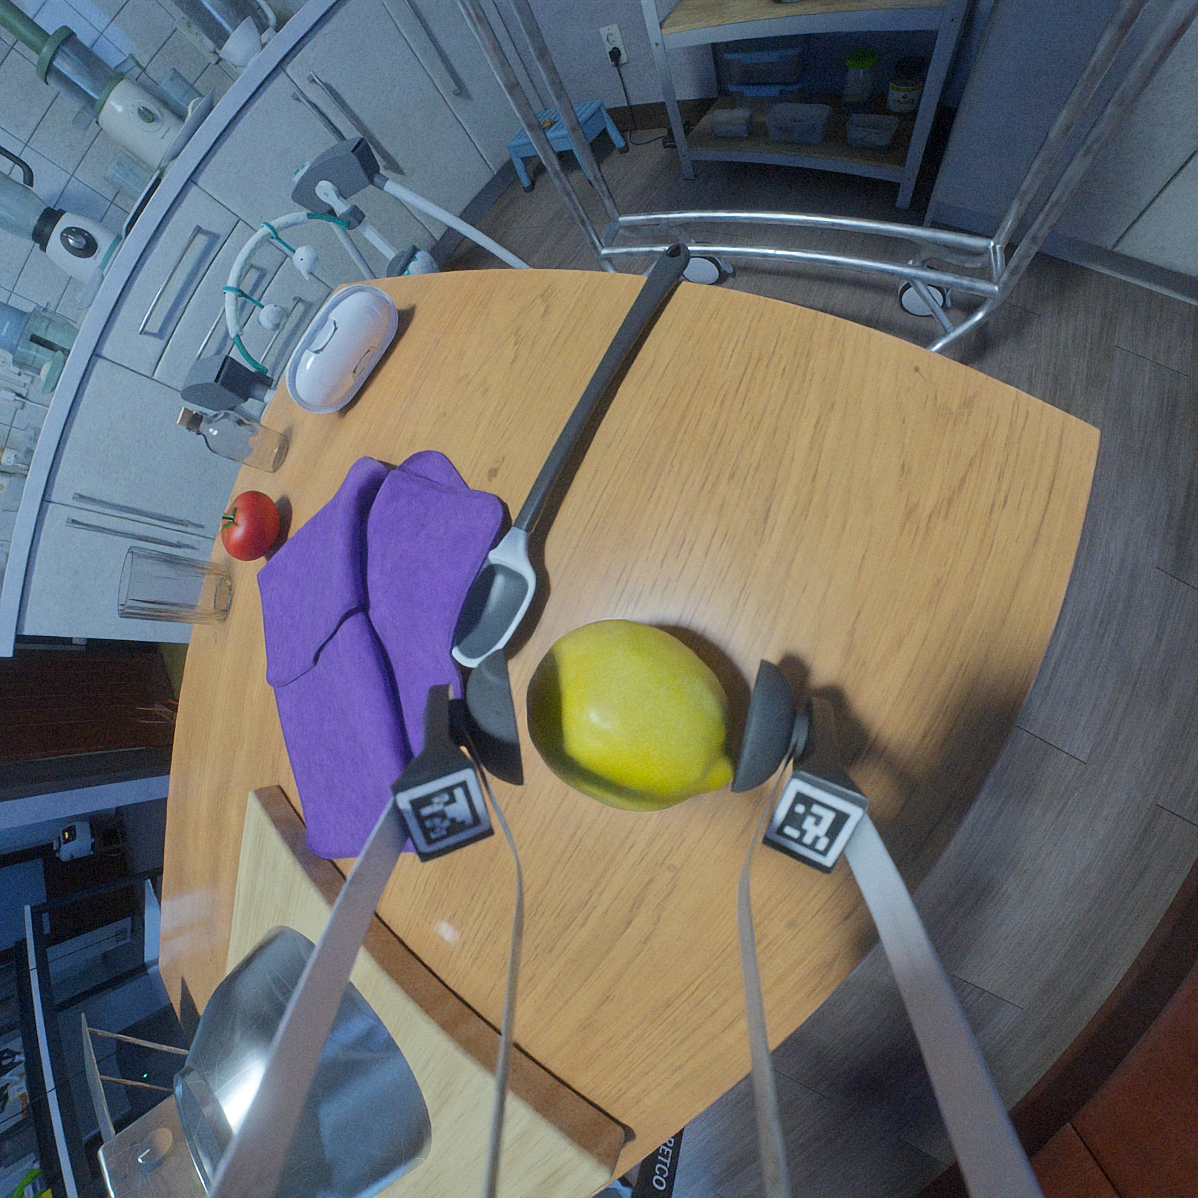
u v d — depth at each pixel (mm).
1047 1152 266
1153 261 411
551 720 114
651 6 488
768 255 544
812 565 149
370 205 879
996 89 357
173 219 525
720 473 166
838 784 76
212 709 309
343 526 197
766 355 165
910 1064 458
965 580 126
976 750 115
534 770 175
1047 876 454
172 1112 196
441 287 258
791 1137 491
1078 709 487
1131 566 473
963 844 530
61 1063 605
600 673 112
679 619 164
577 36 777
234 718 286
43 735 996
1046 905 442
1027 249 321
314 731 231
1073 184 232
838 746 136
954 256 484
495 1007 163
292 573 259
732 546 160
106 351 540
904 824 121
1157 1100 212
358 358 242
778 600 152
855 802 72
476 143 995
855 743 134
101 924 1761
